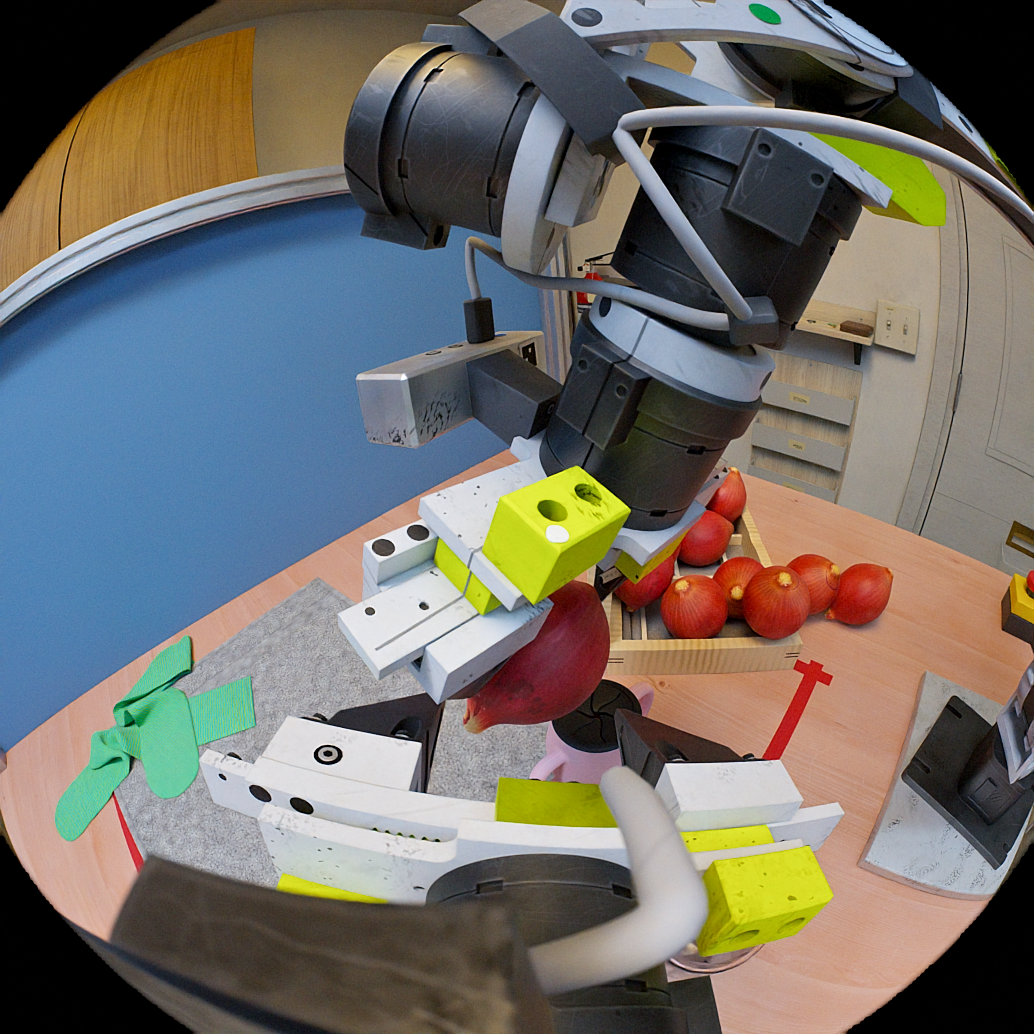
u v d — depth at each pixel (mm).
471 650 127
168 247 410
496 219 109
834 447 1103
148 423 476
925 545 563
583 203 99
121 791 347
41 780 321
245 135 719
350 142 91
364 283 630
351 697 476
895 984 106
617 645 459
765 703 416
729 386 115
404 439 153
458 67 81
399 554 131
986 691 336
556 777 359
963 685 357
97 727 424
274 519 656
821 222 83
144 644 542
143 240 358
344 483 726
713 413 118
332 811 99
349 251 592
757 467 1309
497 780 385
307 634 562
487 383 165
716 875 86
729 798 115
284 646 546
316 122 1051
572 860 86
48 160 287
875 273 842
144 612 534
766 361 123
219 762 112
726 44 81
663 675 467
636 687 376
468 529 130
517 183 89
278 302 550
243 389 560
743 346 131
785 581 394
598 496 125
